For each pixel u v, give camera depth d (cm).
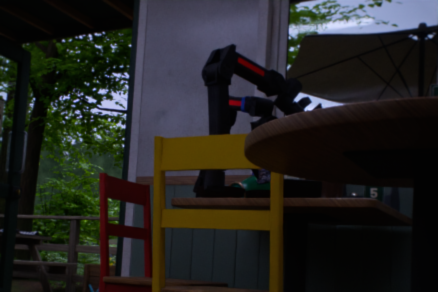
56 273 723.3
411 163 106.1
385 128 84.6
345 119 83.6
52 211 1916.1
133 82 324.9
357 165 114.7
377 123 82.1
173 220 170.7
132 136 318.4
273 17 294.4
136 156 315.9
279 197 155.7
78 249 760.9
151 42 319.9
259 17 291.7
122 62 1150.8
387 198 231.2
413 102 78.7
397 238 251.9
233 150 161.8
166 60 314.3
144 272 306.5
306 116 88.5
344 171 122.4
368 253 256.6
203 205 211.8
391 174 118.8
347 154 102.2
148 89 317.6
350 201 187.7
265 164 119.9
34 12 478.7
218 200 209.0
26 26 509.2
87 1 452.1
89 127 1216.2
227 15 300.5
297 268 226.1
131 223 313.0
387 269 252.4
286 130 91.7
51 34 507.0
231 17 299.4
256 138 100.1
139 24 323.9
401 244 250.9
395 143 93.8
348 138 92.3
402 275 249.4
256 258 279.6
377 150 99.8
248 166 159.4
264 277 276.8
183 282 231.3
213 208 219.2
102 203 252.4
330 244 264.5
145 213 282.7
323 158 109.8
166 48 315.1
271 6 293.9
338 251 262.6
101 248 250.3
